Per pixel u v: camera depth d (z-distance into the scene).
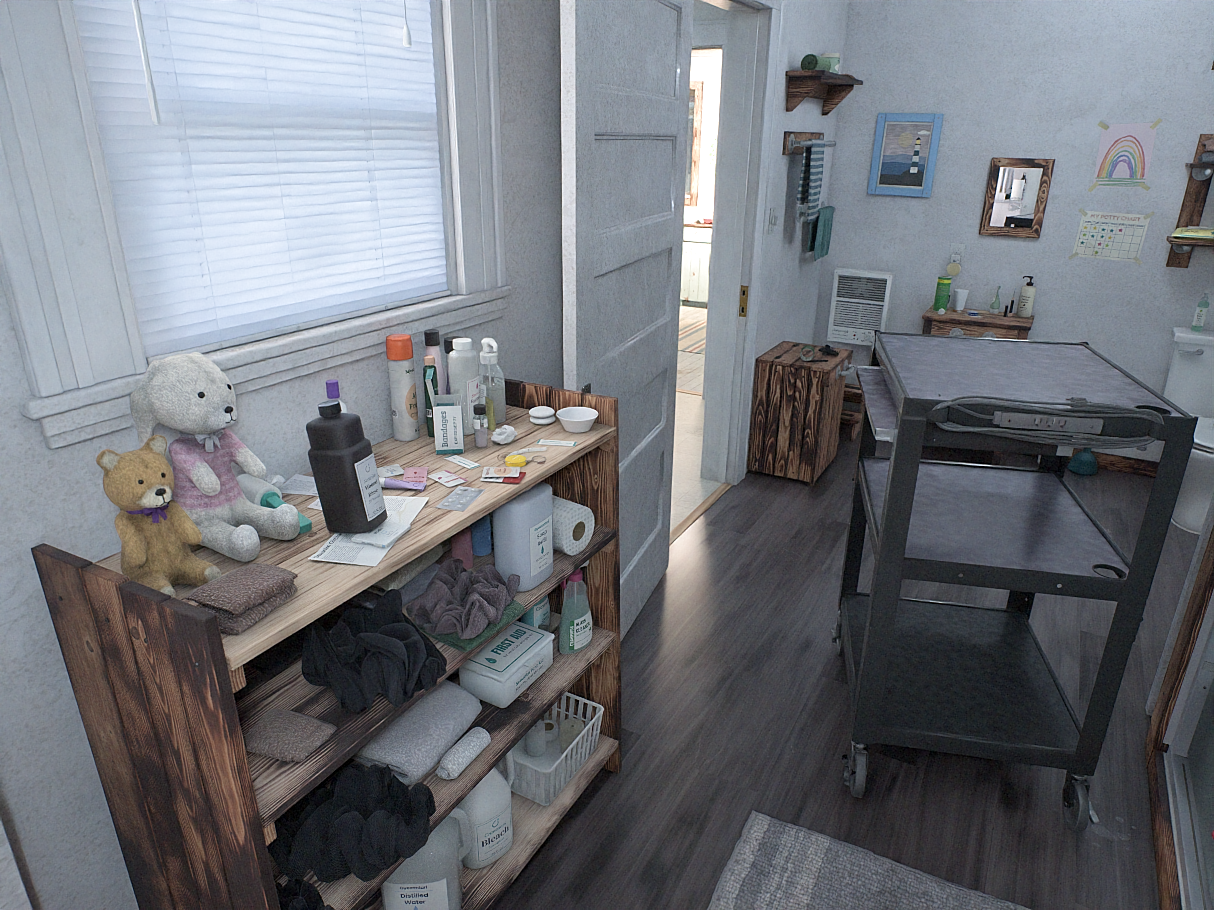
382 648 1.247
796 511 3.625
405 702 1.279
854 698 2.107
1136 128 3.655
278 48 1.333
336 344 1.513
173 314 1.261
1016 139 3.894
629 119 2.047
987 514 2.077
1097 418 1.638
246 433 1.407
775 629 2.750
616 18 1.906
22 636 1.143
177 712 1.040
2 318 1.046
